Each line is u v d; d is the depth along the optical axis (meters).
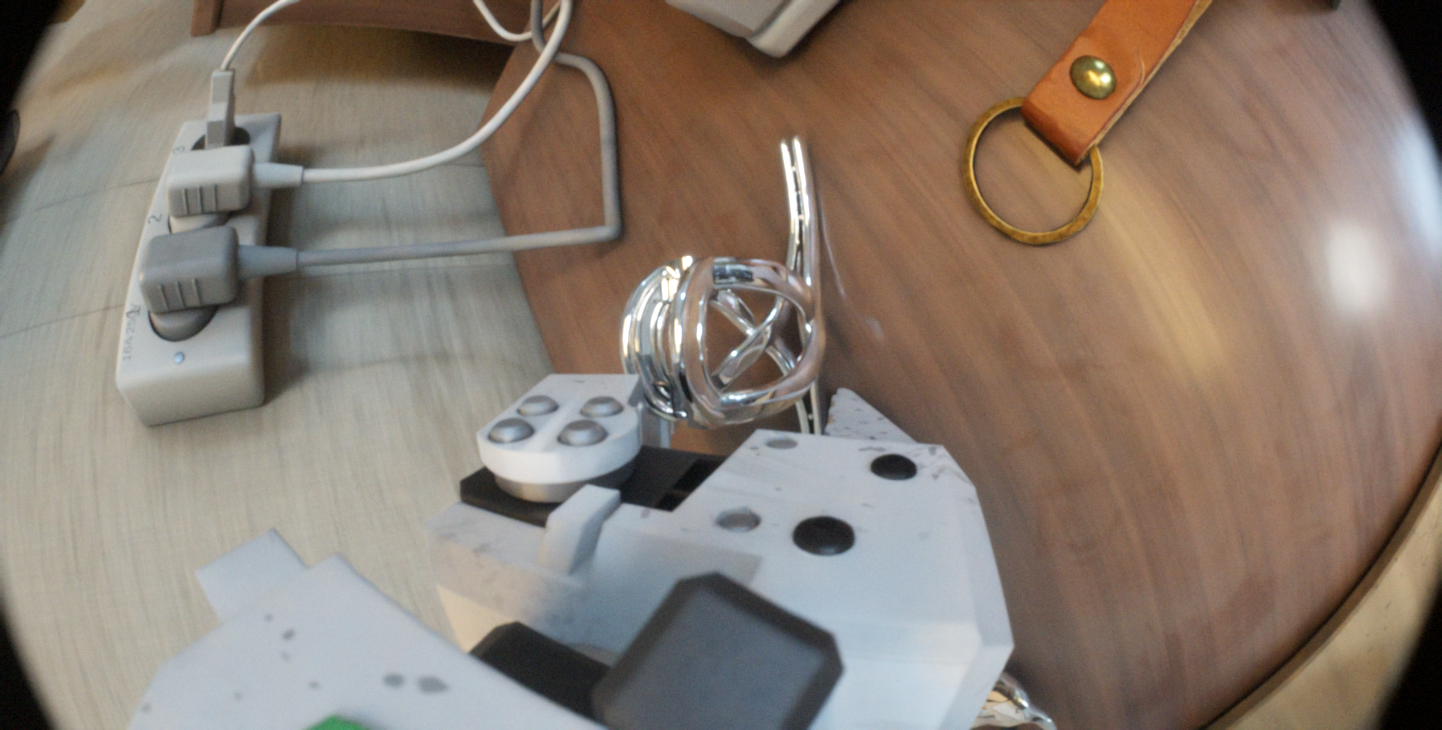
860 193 0.121
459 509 0.057
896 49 0.105
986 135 0.095
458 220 0.265
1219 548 0.063
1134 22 0.054
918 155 0.108
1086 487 0.089
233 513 0.117
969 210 0.102
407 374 0.201
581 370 0.220
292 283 0.176
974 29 0.089
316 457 0.154
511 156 0.252
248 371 0.123
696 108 0.154
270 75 0.203
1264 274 0.052
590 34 0.191
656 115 0.168
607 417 0.067
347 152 0.230
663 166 0.169
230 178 0.113
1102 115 0.068
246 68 0.188
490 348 0.238
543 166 0.227
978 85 0.093
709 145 0.153
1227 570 0.060
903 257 0.116
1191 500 0.070
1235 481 0.061
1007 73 0.087
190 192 0.100
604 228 0.176
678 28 0.154
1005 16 0.082
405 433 0.188
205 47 0.159
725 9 0.097
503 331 0.248
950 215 0.106
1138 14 0.052
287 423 0.151
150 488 0.090
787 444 0.066
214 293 0.105
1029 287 0.095
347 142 0.233
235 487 0.122
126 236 0.102
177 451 0.106
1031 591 0.099
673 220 0.169
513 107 0.202
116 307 0.094
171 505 0.095
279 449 0.143
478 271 0.257
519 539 0.051
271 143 0.157
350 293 0.198
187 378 0.100
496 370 0.234
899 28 0.102
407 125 0.273
